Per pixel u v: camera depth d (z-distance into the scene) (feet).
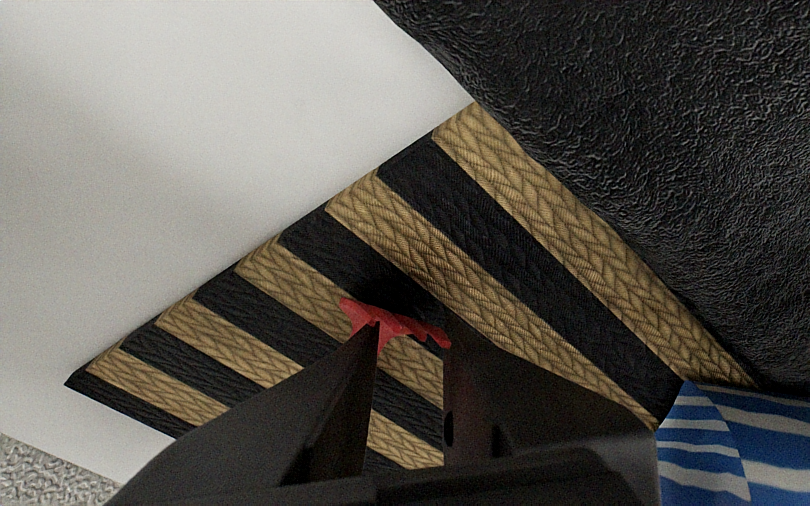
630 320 0.470
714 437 0.562
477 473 0.176
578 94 0.303
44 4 0.331
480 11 0.277
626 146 0.315
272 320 0.463
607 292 0.452
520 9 0.283
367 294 0.448
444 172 0.384
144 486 0.171
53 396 0.538
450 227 0.412
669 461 0.582
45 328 0.485
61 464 0.788
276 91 0.365
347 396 0.270
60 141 0.383
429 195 0.395
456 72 0.298
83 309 0.473
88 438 0.578
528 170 0.385
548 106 0.299
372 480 0.173
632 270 0.438
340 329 0.471
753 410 0.448
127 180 0.401
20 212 0.416
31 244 0.433
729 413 0.434
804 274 0.392
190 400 0.521
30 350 0.501
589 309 0.462
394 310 0.459
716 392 0.470
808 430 0.434
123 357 0.486
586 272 0.439
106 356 0.485
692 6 0.292
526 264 0.433
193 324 0.464
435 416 0.542
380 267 0.432
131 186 0.404
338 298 0.450
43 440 0.578
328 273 0.435
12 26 0.338
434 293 0.449
